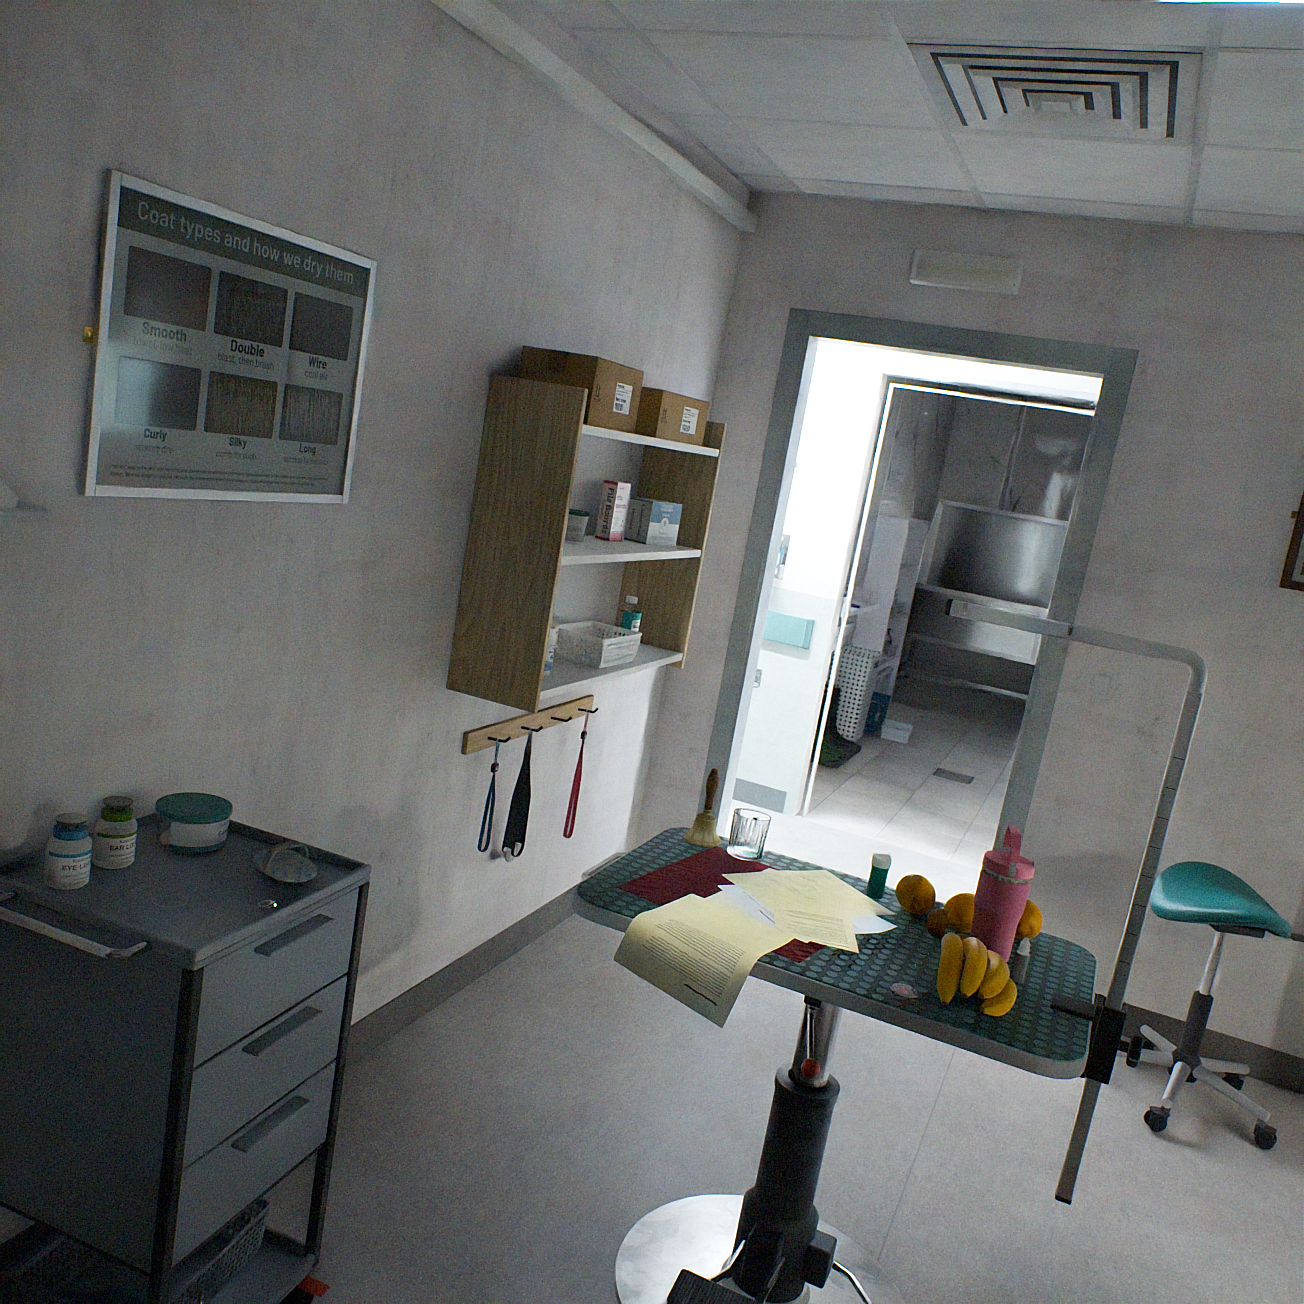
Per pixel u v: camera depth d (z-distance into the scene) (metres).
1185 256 3.483
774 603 5.462
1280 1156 3.191
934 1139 2.980
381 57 2.164
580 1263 2.317
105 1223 1.689
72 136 1.628
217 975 1.629
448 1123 2.696
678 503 3.623
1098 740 3.716
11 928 1.688
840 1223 2.580
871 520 7.559
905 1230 2.595
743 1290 2.246
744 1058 3.219
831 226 3.883
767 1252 2.168
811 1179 2.212
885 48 2.474
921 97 2.744
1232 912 3.161
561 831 3.739
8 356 1.614
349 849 2.656
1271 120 2.504
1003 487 9.790
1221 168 2.884
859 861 5.046
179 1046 1.594
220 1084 1.693
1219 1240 2.760
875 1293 2.348
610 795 4.059
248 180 1.937
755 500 4.072
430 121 2.336
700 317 3.832
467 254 2.554
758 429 4.050
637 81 2.997
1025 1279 2.500
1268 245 3.397
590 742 3.792
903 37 2.394
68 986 1.662
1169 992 3.708
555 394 2.683
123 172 1.716
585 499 3.358
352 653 2.498
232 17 1.833
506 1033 3.135
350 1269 2.196
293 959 1.802
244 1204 1.826
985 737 8.159
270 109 1.946
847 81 2.722
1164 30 2.147
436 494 2.654
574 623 3.355
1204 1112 3.363
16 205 1.575
